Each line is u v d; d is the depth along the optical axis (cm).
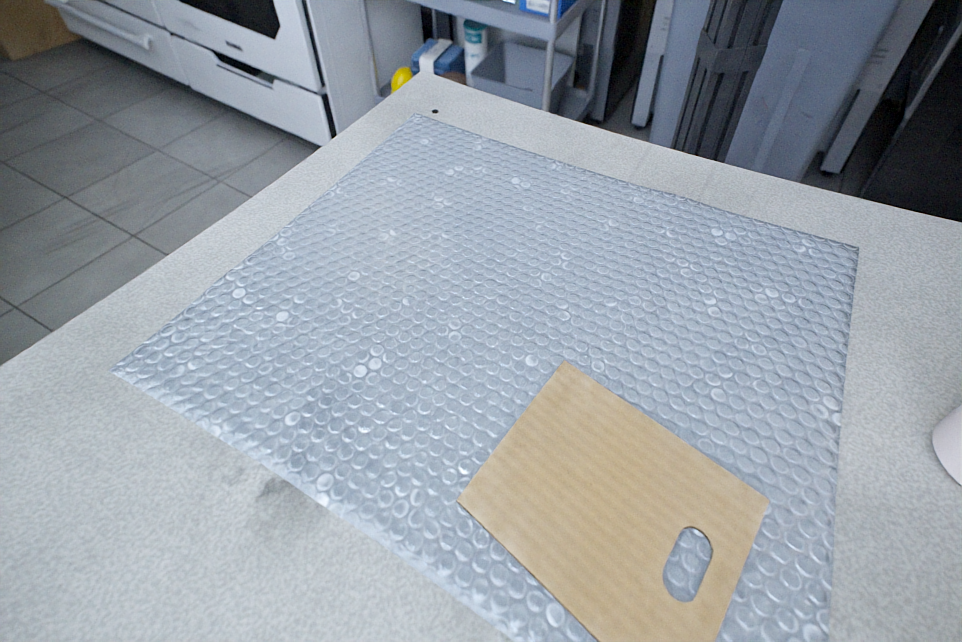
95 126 215.2
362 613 28.0
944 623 28.2
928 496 32.2
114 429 35.2
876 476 32.8
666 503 30.8
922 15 156.7
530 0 156.0
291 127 202.3
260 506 31.7
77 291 159.9
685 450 32.8
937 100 154.3
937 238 45.8
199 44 215.0
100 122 217.1
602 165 54.0
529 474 31.8
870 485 32.5
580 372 36.6
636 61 229.8
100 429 35.3
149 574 29.7
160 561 30.1
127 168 198.5
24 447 34.6
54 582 29.7
